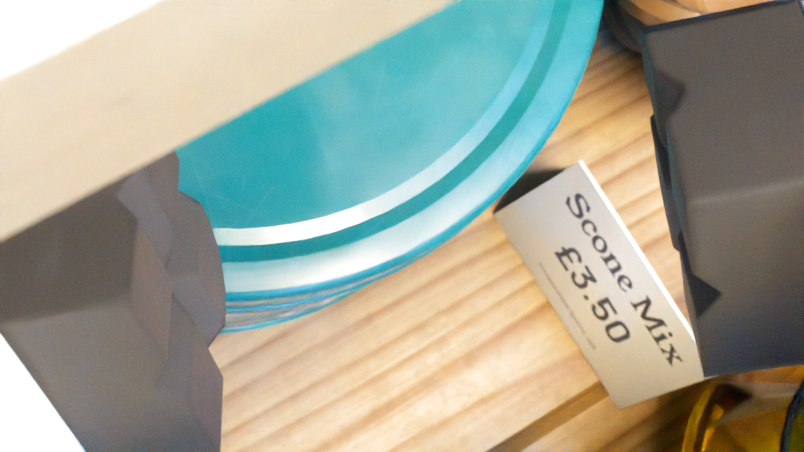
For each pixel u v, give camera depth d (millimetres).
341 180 357
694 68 86
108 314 85
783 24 87
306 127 357
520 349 465
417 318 460
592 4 379
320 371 451
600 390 471
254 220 351
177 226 101
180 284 99
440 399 457
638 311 439
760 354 91
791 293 87
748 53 86
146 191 93
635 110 486
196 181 350
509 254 470
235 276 348
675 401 473
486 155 366
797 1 88
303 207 354
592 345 463
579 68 375
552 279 463
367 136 360
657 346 440
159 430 95
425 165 362
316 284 352
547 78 372
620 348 453
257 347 448
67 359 89
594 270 445
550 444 462
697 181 81
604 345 459
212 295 103
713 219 81
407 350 458
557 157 478
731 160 81
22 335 86
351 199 357
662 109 89
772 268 85
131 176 91
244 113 355
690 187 81
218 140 352
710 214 81
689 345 429
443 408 457
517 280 469
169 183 97
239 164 353
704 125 83
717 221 81
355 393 452
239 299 349
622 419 469
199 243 102
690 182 81
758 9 88
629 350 451
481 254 468
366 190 358
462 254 466
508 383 463
